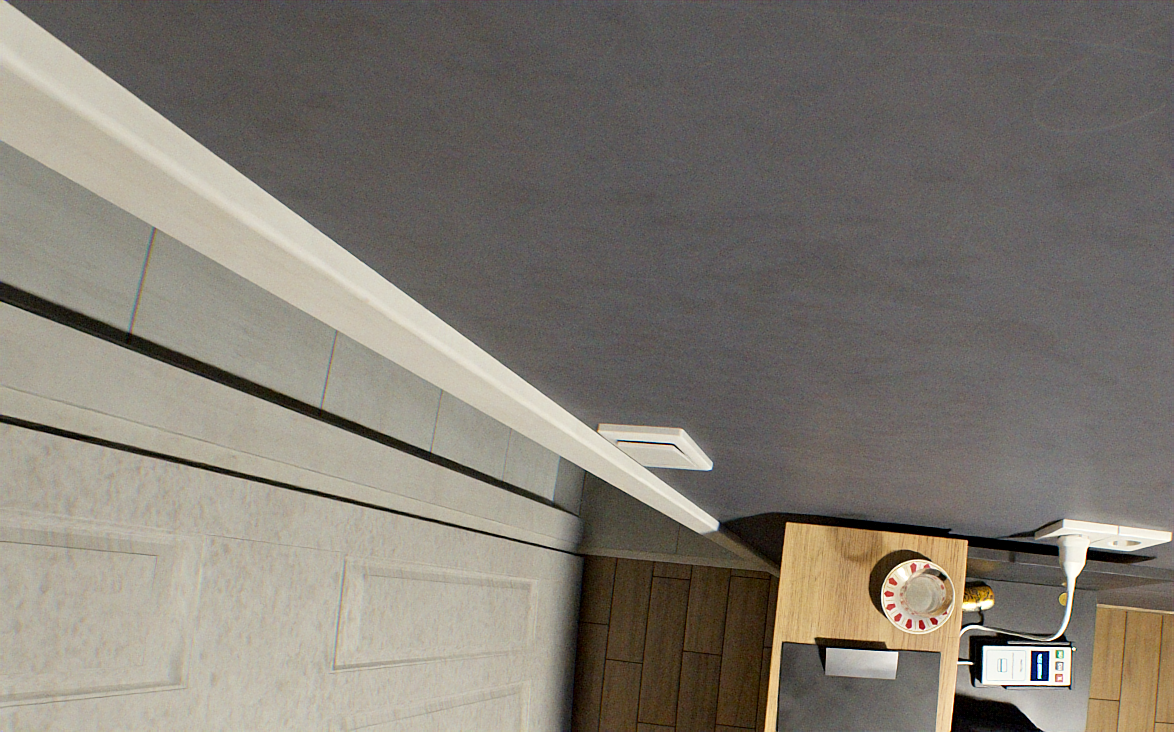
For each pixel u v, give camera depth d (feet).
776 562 4.019
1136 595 3.672
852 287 0.558
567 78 0.334
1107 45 0.284
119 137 0.355
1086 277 0.495
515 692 4.143
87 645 1.604
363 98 0.354
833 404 0.898
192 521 1.882
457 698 3.489
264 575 2.166
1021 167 0.378
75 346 1.550
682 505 1.819
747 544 2.990
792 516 2.022
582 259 0.538
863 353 0.706
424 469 3.101
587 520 5.205
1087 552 2.113
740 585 5.156
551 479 5.142
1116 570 1.941
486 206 0.463
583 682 5.104
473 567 3.552
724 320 0.649
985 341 0.640
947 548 1.867
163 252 1.976
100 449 1.603
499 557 3.833
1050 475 1.159
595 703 5.090
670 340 0.710
